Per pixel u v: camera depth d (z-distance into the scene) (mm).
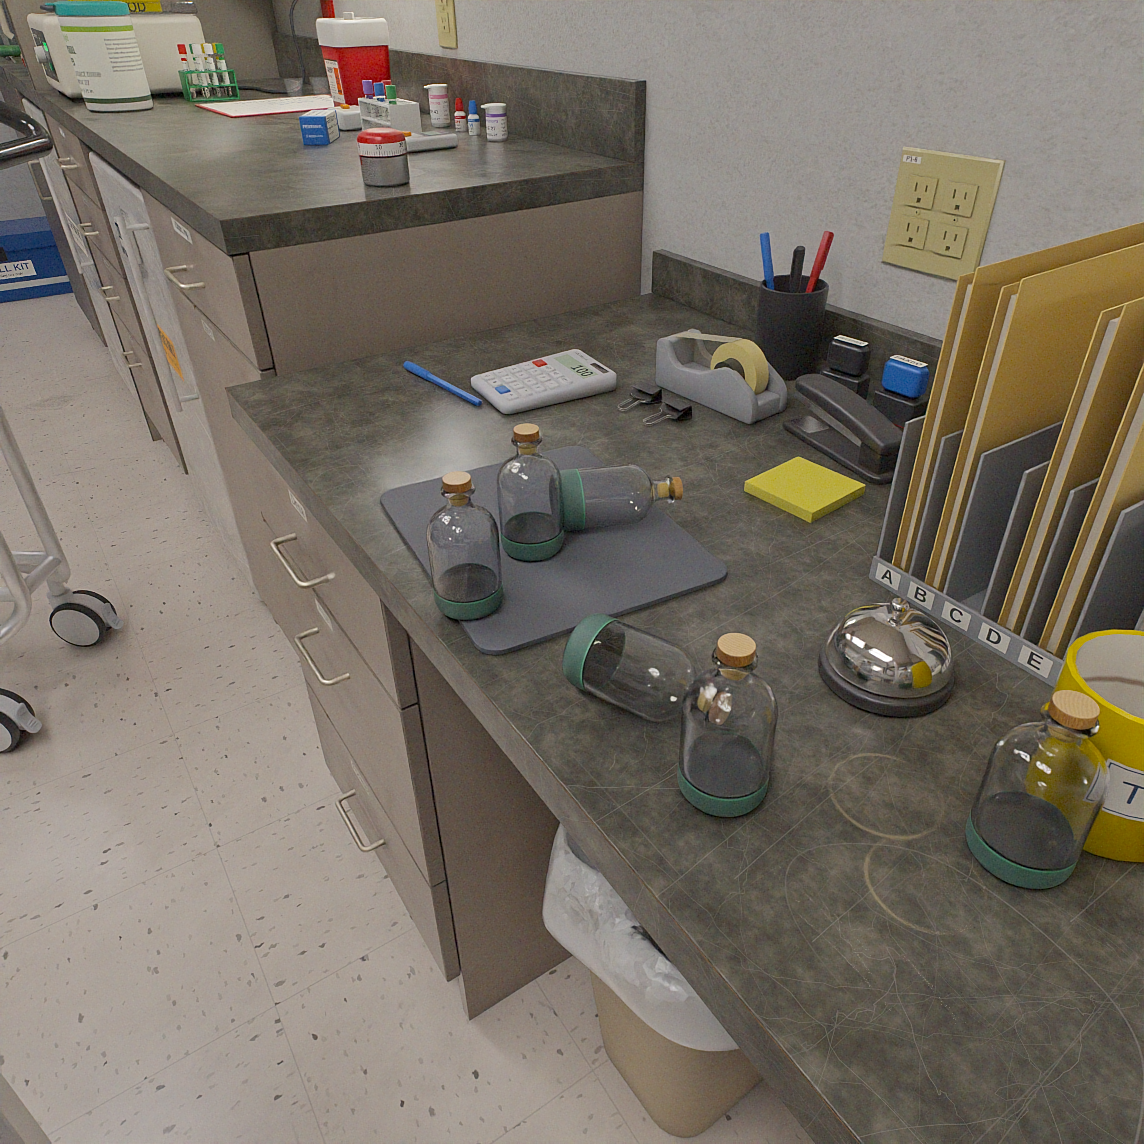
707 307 1214
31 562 1602
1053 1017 397
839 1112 365
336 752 1250
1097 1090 372
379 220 1088
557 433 910
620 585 672
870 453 804
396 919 1273
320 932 1259
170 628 1859
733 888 453
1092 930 432
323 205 1050
